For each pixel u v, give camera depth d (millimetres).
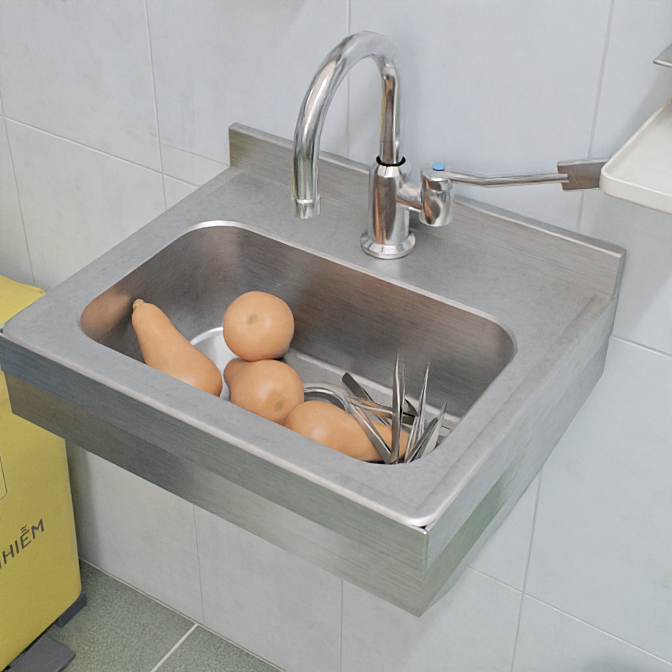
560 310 1100
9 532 1663
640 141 924
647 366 1152
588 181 1017
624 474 1239
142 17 1282
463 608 1500
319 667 1757
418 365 1165
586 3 996
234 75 1252
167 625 1883
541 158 1097
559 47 1030
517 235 1138
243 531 1684
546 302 1110
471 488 941
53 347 1052
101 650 1845
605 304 1106
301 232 1201
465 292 1122
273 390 1096
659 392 1160
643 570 1295
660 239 1073
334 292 1184
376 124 1182
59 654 1799
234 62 1243
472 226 1162
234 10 1207
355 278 1161
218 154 1325
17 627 1766
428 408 1177
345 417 1086
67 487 1746
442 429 1140
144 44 1301
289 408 1108
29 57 1416
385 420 1123
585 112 1048
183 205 1237
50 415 1098
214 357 1240
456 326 1119
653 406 1173
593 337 1099
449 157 1154
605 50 1009
